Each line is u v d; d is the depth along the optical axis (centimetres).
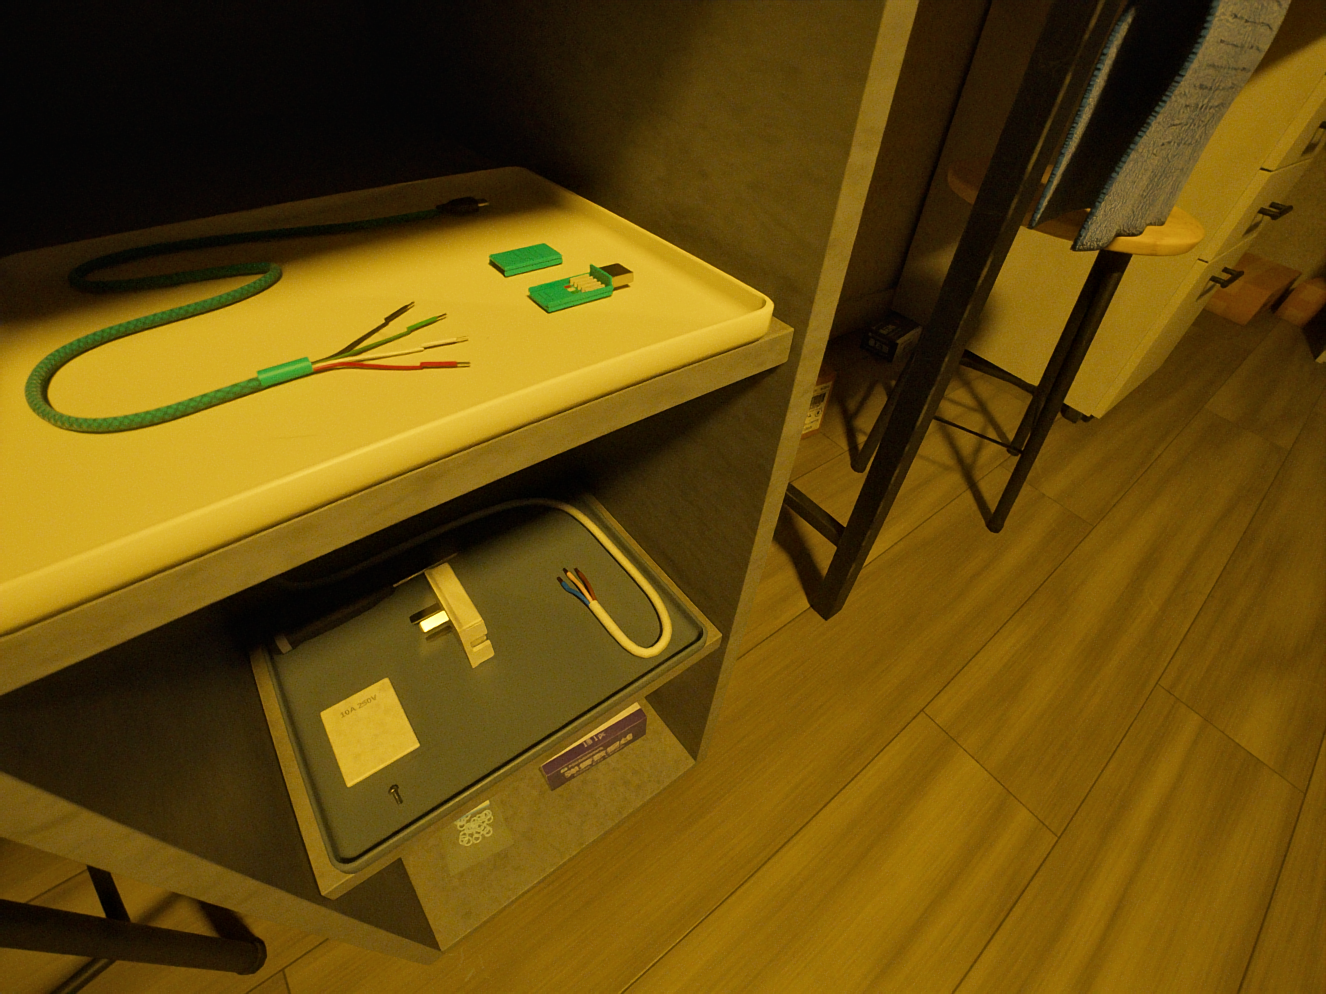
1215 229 82.4
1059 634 75.4
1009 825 57.5
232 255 24.1
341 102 48.1
